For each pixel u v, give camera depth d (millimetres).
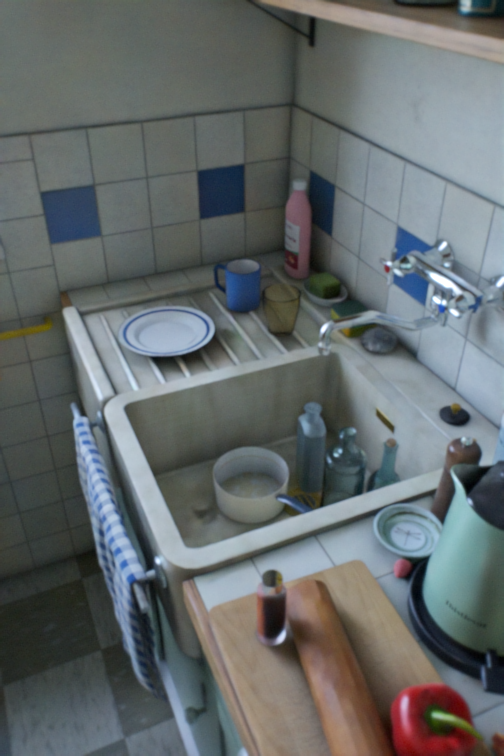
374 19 858
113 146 1433
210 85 1453
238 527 1204
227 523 1212
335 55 1341
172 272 1647
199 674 1178
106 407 1183
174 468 1319
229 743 959
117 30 1326
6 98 1312
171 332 1404
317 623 758
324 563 913
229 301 1478
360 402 1290
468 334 1146
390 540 934
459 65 1031
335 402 1387
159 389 1226
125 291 1567
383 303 1375
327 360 1334
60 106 1358
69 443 1805
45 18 1267
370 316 1056
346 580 865
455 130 1071
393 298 1336
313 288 1487
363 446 1317
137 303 1521
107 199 1489
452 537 753
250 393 1298
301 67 1477
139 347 1337
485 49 699
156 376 1295
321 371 1343
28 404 1689
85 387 1395
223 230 1645
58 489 1875
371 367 1279
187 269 1660
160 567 947
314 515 969
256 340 1405
